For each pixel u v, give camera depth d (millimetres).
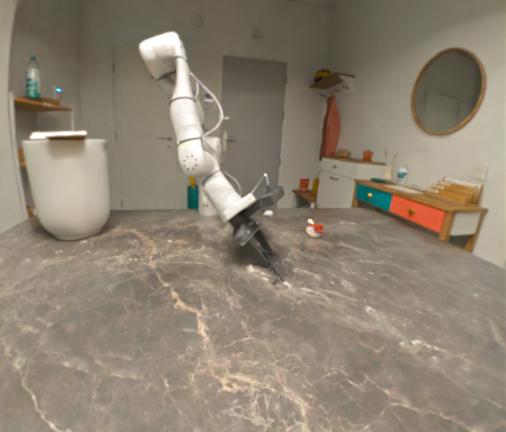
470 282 553
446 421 227
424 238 865
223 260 628
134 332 364
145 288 483
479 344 347
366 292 513
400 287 535
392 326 407
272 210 1132
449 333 382
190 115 571
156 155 2672
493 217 1025
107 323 375
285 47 2590
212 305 449
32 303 390
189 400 266
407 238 858
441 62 1249
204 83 2545
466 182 1125
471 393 258
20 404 206
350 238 832
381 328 403
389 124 1769
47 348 303
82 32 2120
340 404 268
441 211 1051
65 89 2012
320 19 2558
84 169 621
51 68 1745
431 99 1359
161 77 596
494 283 543
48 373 264
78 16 2000
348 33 2232
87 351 314
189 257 631
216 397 273
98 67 2270
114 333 356
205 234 795
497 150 991
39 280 462
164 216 953
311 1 2396
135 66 2350
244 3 2361
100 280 493
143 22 2227
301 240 792
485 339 356
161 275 537
